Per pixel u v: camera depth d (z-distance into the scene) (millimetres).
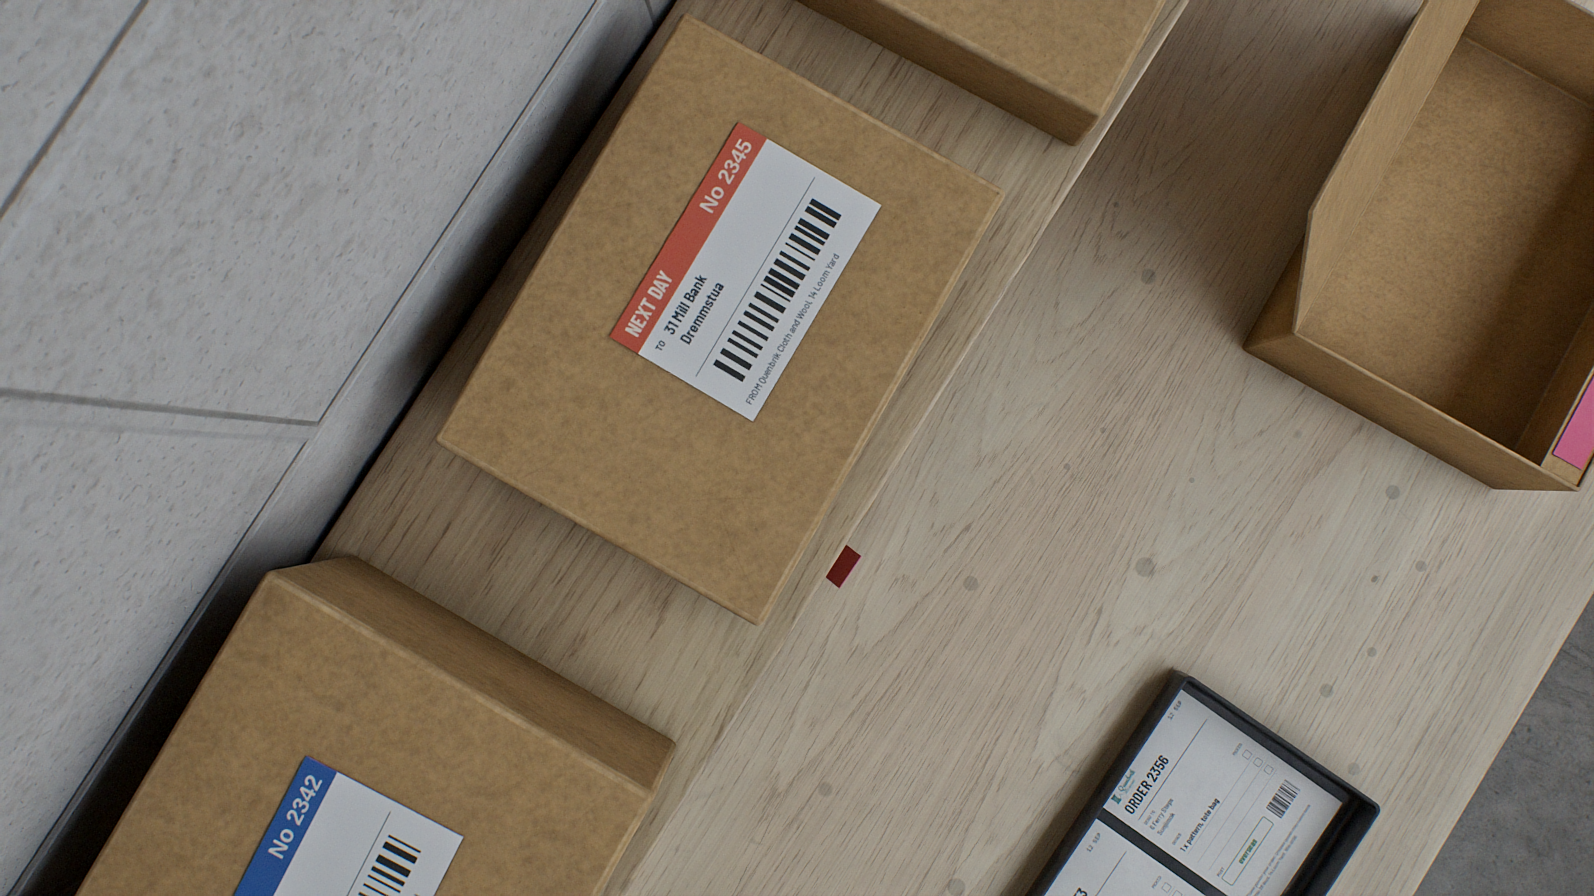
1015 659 920
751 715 918
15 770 410
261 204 345
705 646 546
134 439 356
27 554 339
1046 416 930
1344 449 928
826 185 486
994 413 930
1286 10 947
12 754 401
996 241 556
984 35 510
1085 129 529
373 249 430
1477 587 923
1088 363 932
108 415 335
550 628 547
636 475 481
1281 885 905
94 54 251
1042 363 932
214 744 455
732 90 489
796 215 485
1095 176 940
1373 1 947
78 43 245
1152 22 511
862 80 560
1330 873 888
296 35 313
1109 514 926
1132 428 929
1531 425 922
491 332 554
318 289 409
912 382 553
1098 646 921
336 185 378
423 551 549
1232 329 933
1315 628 921
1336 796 911
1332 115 942
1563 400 900
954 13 511
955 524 926
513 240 563
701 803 915
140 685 466
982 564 924
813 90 489
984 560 924
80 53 248
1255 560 924
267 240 359
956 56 525
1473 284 932
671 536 479
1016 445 929
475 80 426
